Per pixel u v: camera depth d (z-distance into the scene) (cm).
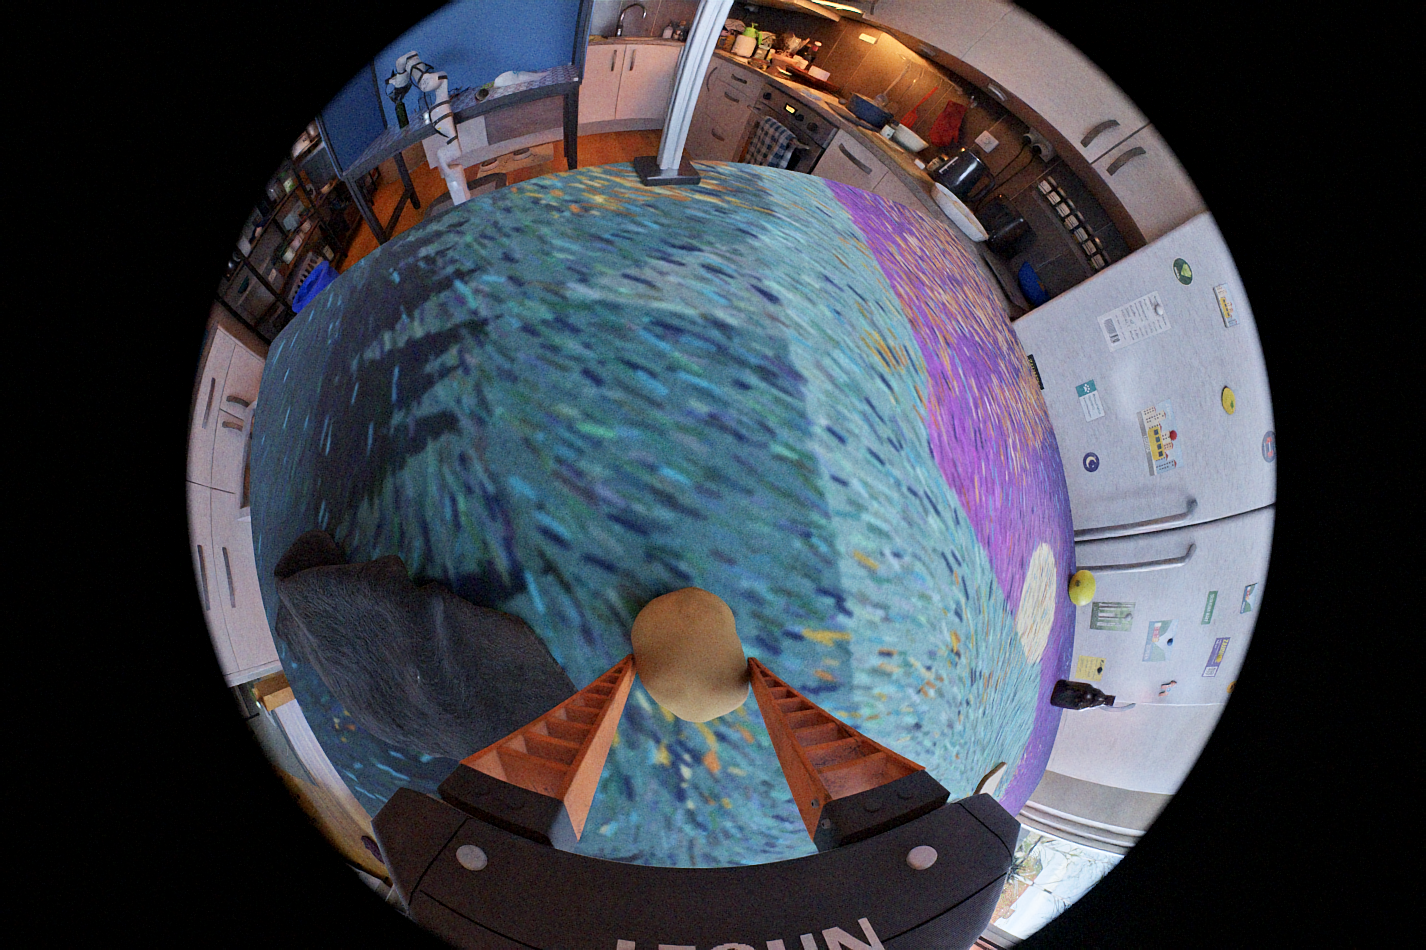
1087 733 29.6
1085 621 41.0
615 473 17.0
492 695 11.6
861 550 20.9
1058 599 34.5
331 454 9.8
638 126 141.7
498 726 10.8
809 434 21.2
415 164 74.5
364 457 11.2
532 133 104.0
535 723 6.4
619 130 139.0
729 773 15.1
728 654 12.9
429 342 14.0
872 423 23.3
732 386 20.1
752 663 14.1
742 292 21.9
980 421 29.6
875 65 49.7
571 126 72.1
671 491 17.8
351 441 10.8
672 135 17.5
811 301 23.9
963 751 21.7
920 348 27.8
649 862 11.1
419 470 13.0
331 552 7.5
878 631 20.3
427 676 8.1
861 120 66.2
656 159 21.5
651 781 13.6
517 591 14.1
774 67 72.8
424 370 13.7
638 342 18.7
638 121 136.5
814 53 63.3
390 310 12.7
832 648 19.0
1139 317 17.1
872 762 5.6
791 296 23.4
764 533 19.0
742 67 62.8
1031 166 37.1
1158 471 20.8
